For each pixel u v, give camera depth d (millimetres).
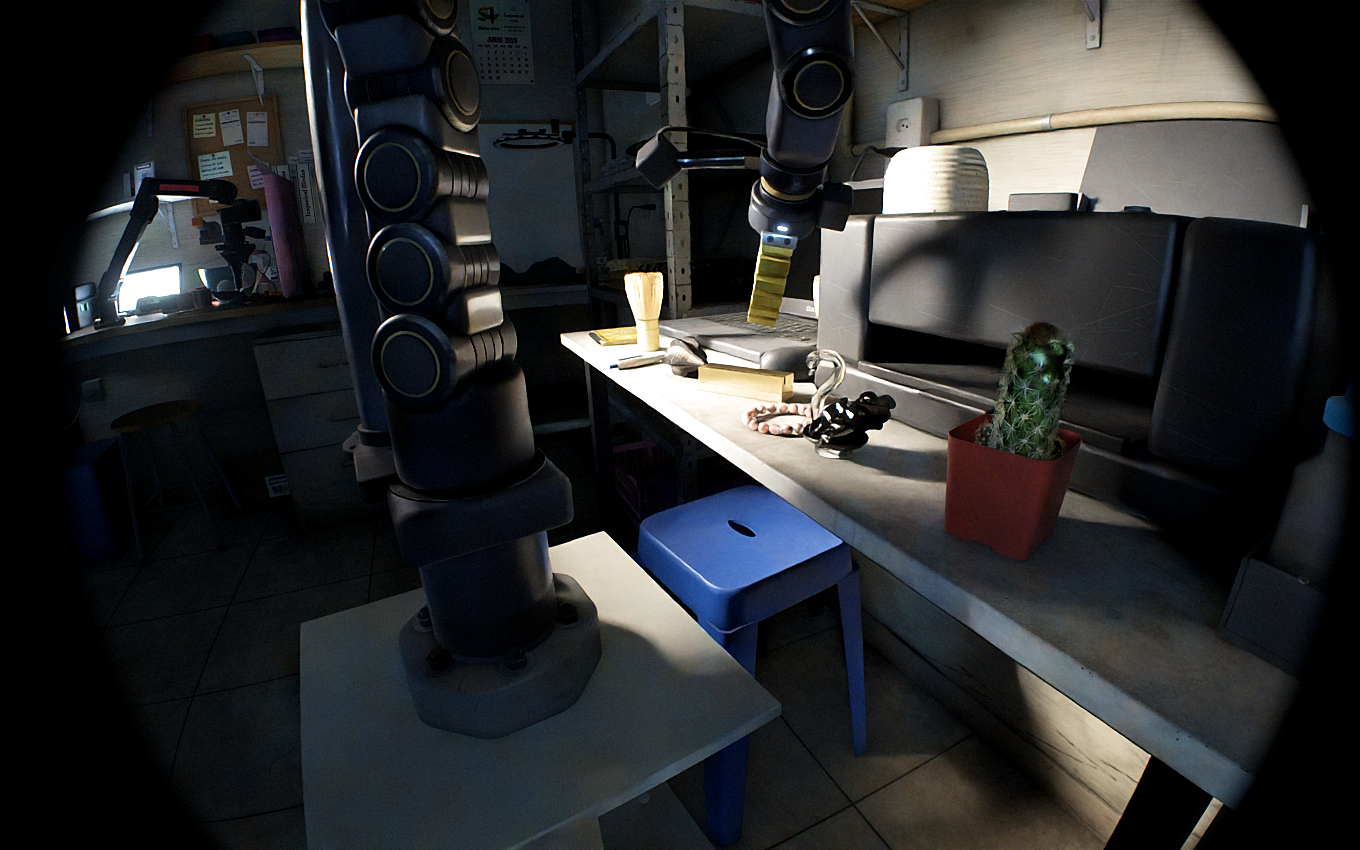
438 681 399
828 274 510
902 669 1212
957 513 300
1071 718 850
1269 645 192
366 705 431
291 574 1603
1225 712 175
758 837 869
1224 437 250
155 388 1914
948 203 605
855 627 927
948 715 1089
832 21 282
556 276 2128
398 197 321
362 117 315
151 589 1488
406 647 434
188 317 1448
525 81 2210
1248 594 200
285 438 1716
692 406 551
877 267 453
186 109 1690
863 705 988
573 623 460
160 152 1699
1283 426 225
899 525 321
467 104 333
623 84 1533
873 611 1287
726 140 1111
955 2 819
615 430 2764
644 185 1644
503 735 405
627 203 2291
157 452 1972
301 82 1862
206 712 1069
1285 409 223
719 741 404
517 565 411
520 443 398
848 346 502
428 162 315
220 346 1990
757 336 812
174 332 1465
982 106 823
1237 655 201
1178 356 265
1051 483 264
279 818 858
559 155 2339
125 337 1399
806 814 905
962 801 905
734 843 860
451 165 335
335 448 1795
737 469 1406
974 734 1039
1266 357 227
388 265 334
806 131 337
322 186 388
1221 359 246
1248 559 200
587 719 424
